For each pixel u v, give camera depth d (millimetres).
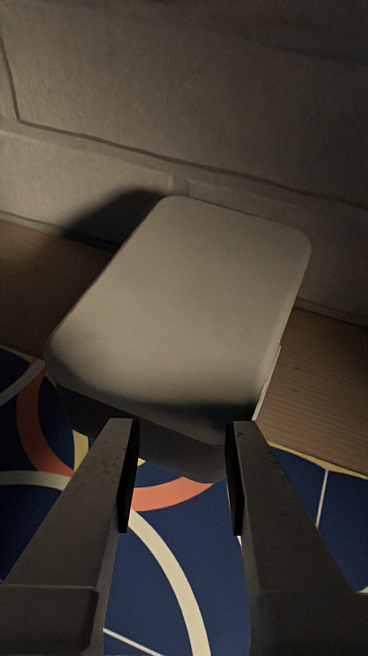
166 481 221
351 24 187
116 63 234
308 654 73
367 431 246
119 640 179
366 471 231
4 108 278
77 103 258
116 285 177
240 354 158
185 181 269
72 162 288
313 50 199
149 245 193
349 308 293
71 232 334
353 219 248
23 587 81
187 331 164
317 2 186
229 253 192
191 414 143
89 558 90
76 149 280
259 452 123
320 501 219
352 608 79
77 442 232
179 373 152
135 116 251
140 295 174
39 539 94
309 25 193
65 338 159
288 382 264
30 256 321
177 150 256
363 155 223
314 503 218
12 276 307
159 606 187
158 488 219
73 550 91
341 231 256
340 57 197
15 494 213
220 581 194
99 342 158
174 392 147
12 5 231
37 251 325
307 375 268
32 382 253
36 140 286
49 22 231
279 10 193
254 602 90
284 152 235
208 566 198
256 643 80
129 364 153
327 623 76
